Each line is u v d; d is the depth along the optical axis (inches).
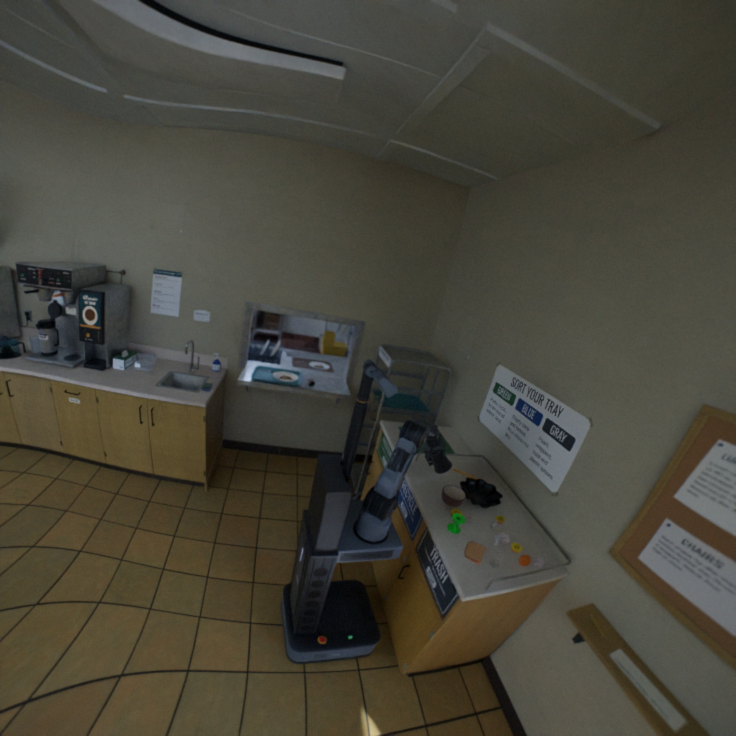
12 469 74.32
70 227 83.81
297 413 123.54
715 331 30.33
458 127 60.63
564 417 55.90
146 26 36.67
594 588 39.44
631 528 36.07
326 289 108.93
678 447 32.24
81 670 42.63
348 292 110.53
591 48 30.23
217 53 39.24
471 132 61.24
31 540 58.43
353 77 48.28
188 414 86.19
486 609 43.81
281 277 104.98
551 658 42.54
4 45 55.63
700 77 31.77
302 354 150.84
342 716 44.28
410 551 60.90
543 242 66.61
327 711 44.59
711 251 31.43
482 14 29.22
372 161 95.93
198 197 90.79
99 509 74.20
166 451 89.06
